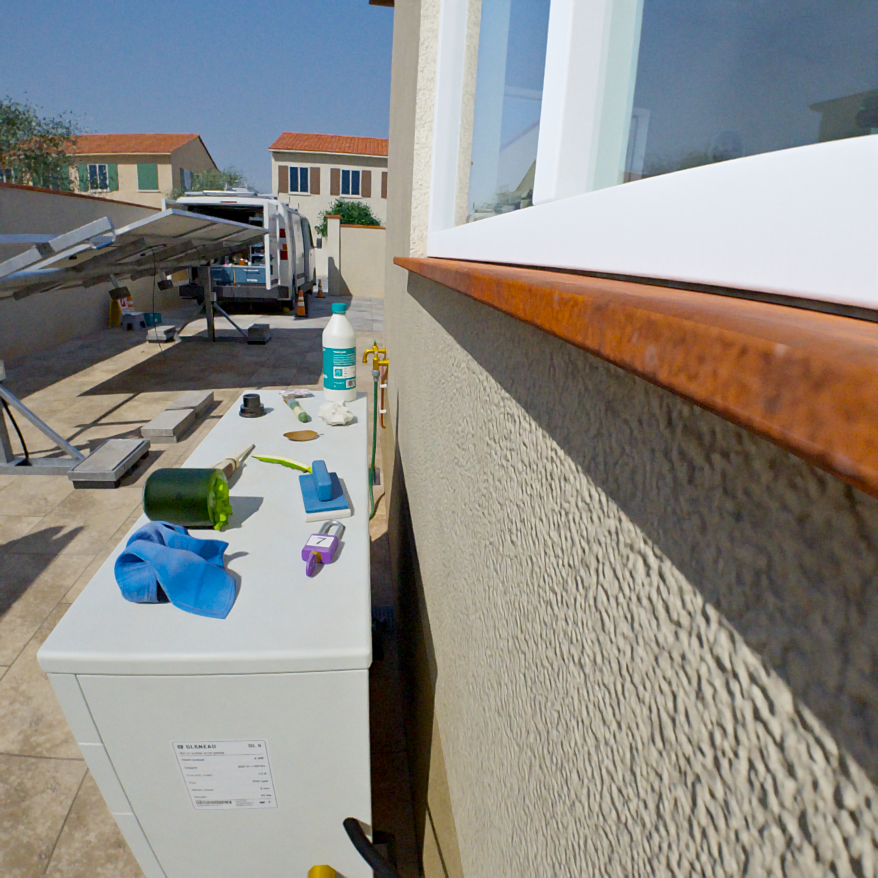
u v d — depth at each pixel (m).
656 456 0.166
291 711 0.492
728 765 0.124
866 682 0.087
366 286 12.969
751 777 0.115
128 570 0.494
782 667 0.109
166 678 0.453
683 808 0.141
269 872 0.603
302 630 0.491
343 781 0.546
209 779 0.514
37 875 0.764
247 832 0.561
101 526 1.990
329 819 0.571
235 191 8.081
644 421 0.173
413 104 1.092
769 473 0.116
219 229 4.335
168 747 0.488
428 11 0.953
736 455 0.128
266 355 5.385
